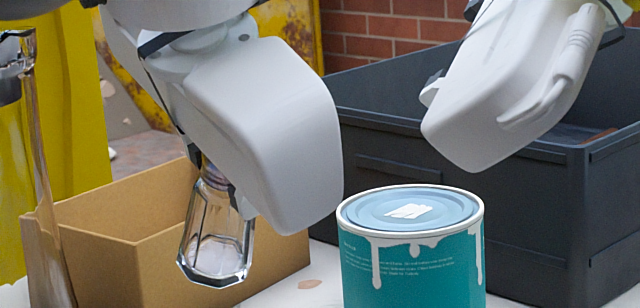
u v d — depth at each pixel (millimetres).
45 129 1276
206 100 472
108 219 898
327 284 871
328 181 490
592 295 773
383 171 875
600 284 779
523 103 434
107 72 4226
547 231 767
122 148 3879
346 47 3435
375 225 668
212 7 459
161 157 3717
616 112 1221
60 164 1298
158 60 508
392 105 1113
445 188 733
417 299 662
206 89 477
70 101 1268
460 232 659
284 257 885
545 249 773
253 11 3480
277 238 874
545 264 776
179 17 459
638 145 786
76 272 800
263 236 859
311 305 832
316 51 3326
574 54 426
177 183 960
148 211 935
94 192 881
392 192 732
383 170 874
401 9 3211
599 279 776
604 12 443
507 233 796
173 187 956
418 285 659
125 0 458
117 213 905
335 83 1045
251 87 475
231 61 490
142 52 510
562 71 422
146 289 758
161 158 3704
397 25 3240
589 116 1250
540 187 761
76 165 1288
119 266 762
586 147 733
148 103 4107
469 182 811
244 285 847
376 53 3340
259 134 460
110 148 3738
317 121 471
